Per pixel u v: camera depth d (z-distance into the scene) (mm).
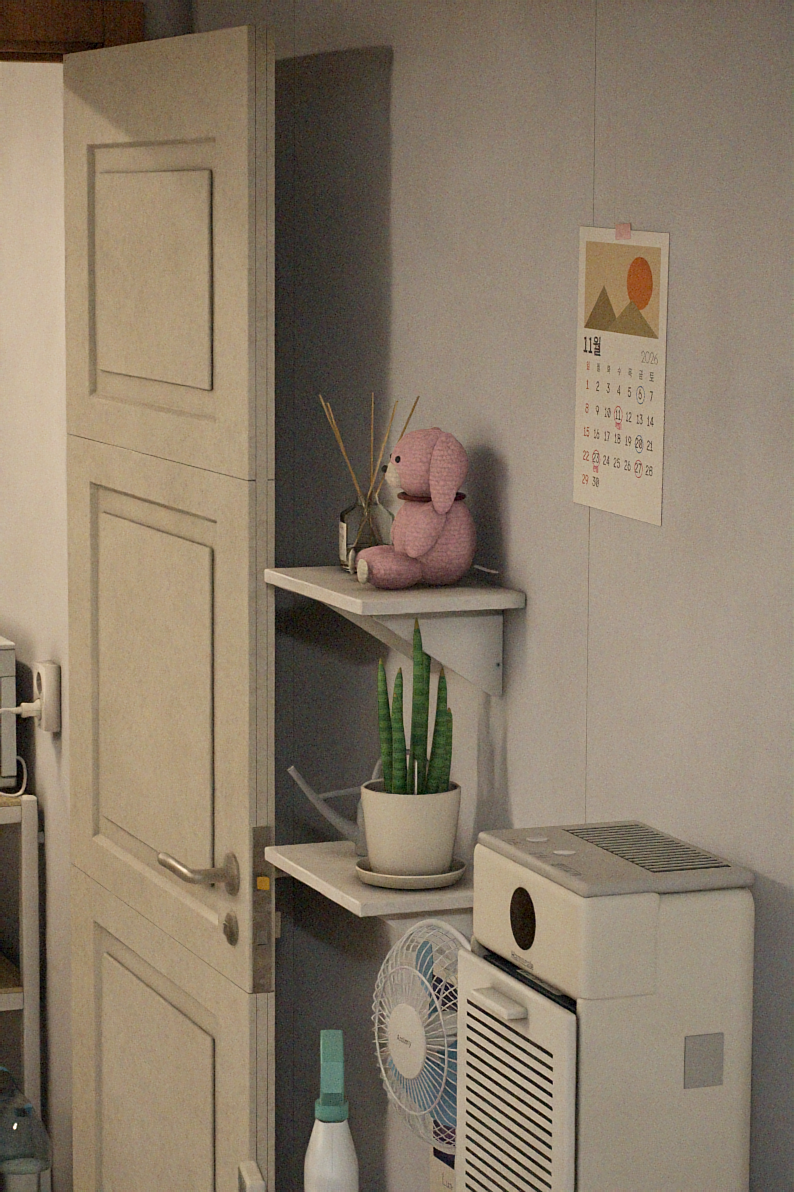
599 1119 2788
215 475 3797
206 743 3887
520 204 3384
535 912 2857
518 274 3397
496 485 3479
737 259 2920
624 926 2773
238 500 3718
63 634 5235
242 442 3694
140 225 4055
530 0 3335
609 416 3194
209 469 3818
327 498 3996
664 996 2797
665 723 3106
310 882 3530
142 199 4042
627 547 3170
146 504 4107
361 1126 3980
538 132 3331
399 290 3729
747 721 2941
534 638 3400
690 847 2923
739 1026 2830
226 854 3805
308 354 4039
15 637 5541
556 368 3314
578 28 3225
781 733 2879
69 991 5300
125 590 4194
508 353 3432
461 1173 3025
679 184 3025
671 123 3035
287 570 3617
